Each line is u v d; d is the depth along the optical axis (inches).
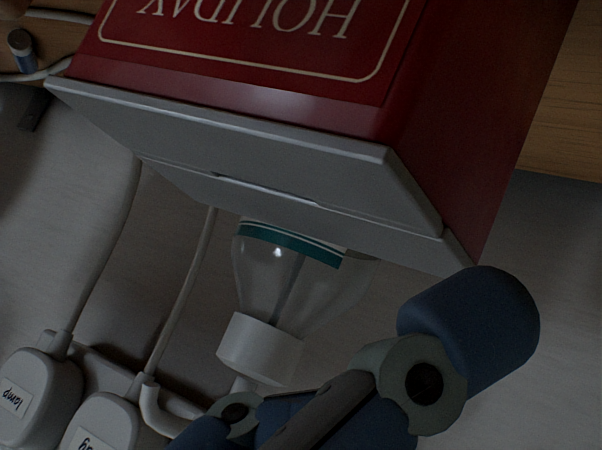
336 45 5.89
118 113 7.12
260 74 6.14
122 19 7.27
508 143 7.30
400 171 5.46
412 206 5.86
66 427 15.62
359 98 5.58
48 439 15.51
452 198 6.48
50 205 21.81
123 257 19.21
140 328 17.85
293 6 6.28
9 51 20.65
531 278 13.29
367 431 3.94
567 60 9.45
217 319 16.71
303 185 6.67
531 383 12.54
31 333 19.88
